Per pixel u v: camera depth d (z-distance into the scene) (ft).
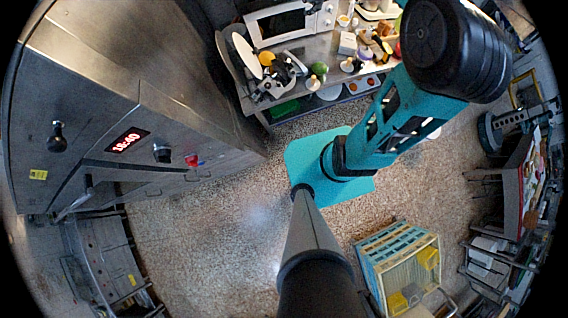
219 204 5.173
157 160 1.160
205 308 4.748
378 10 2.389
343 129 2.088
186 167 2.081
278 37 2.496
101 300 2.315
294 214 0.780
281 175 5.071
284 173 5.068
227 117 2.144
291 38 2.597
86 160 0.798
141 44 0.689
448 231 4.087
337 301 0.167
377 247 3.476
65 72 0.226
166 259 5.154
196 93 1.393
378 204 4.636
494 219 2.994
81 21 0.224
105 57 0.419
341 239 4.642
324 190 2.029
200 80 1.566
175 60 1.111
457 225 4.038
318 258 0.303
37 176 0.389
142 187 2.095
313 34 2.645
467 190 4.136
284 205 4.958
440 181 4.401
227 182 5.226
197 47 1.699
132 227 5.495
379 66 2.445
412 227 3.370
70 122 0.411
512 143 3.310
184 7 1.477
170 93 0.965
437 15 0.202
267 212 4.986
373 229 4.557
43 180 0.483
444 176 4.394
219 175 4.333
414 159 4.637
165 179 2.180
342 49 2.421
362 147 0.969
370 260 3.089
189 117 1.158
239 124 2.672
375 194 4.686
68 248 2.684
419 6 0.250
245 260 4.869
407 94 0.470
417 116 0.495
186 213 5.265
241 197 5.123
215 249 5.012
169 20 1.071
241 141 2.447
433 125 0.567
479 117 4.147
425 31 0.267
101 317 2.200
